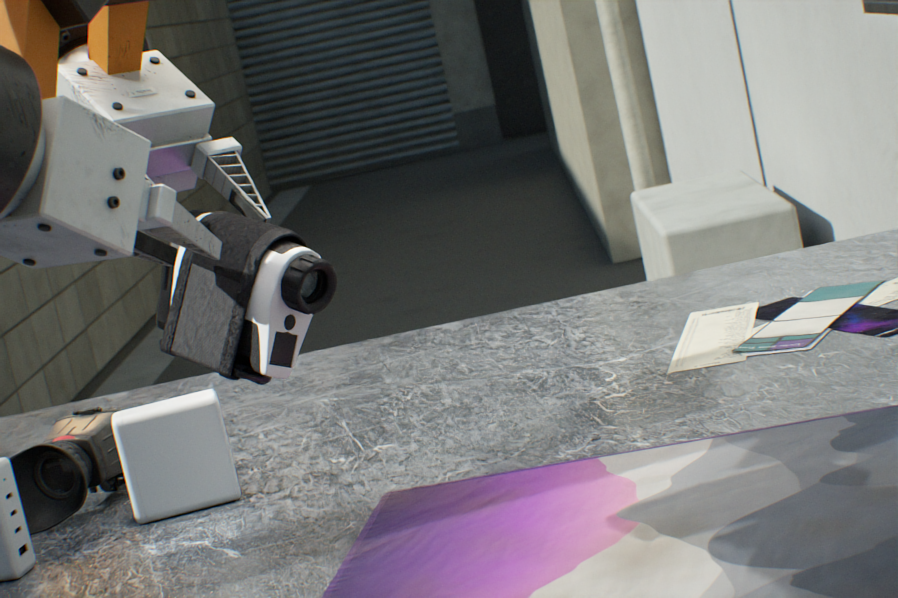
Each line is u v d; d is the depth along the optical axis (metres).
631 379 1.477
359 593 1.077
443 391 1.585
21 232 0.883
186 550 1.259
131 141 0.908
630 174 7.627
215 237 0.975
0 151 0.822
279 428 1.580
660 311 1.727
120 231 0.896
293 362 1.002
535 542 1.101
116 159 0.898
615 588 0.990
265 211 1.043
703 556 1.011
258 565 1.186
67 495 1.407
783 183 4.495
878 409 1.226
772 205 3.934
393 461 1.380
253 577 1.163
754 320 1.595
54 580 1.256
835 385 1.321
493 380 1.585
